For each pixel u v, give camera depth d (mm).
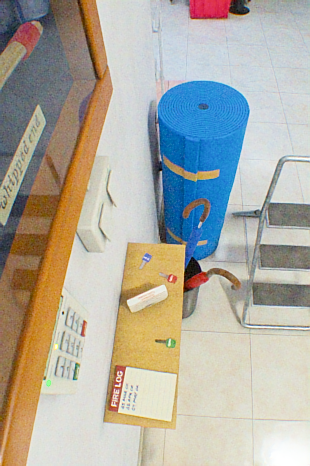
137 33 866
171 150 1163
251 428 1446
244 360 1612
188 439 1440
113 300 735
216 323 1721
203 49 3143
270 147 2368
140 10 891
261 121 2524
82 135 286
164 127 1094
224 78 2855
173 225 1638
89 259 533
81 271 493
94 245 489
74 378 388
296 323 1690
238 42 3193
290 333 1665
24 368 188
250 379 1562
